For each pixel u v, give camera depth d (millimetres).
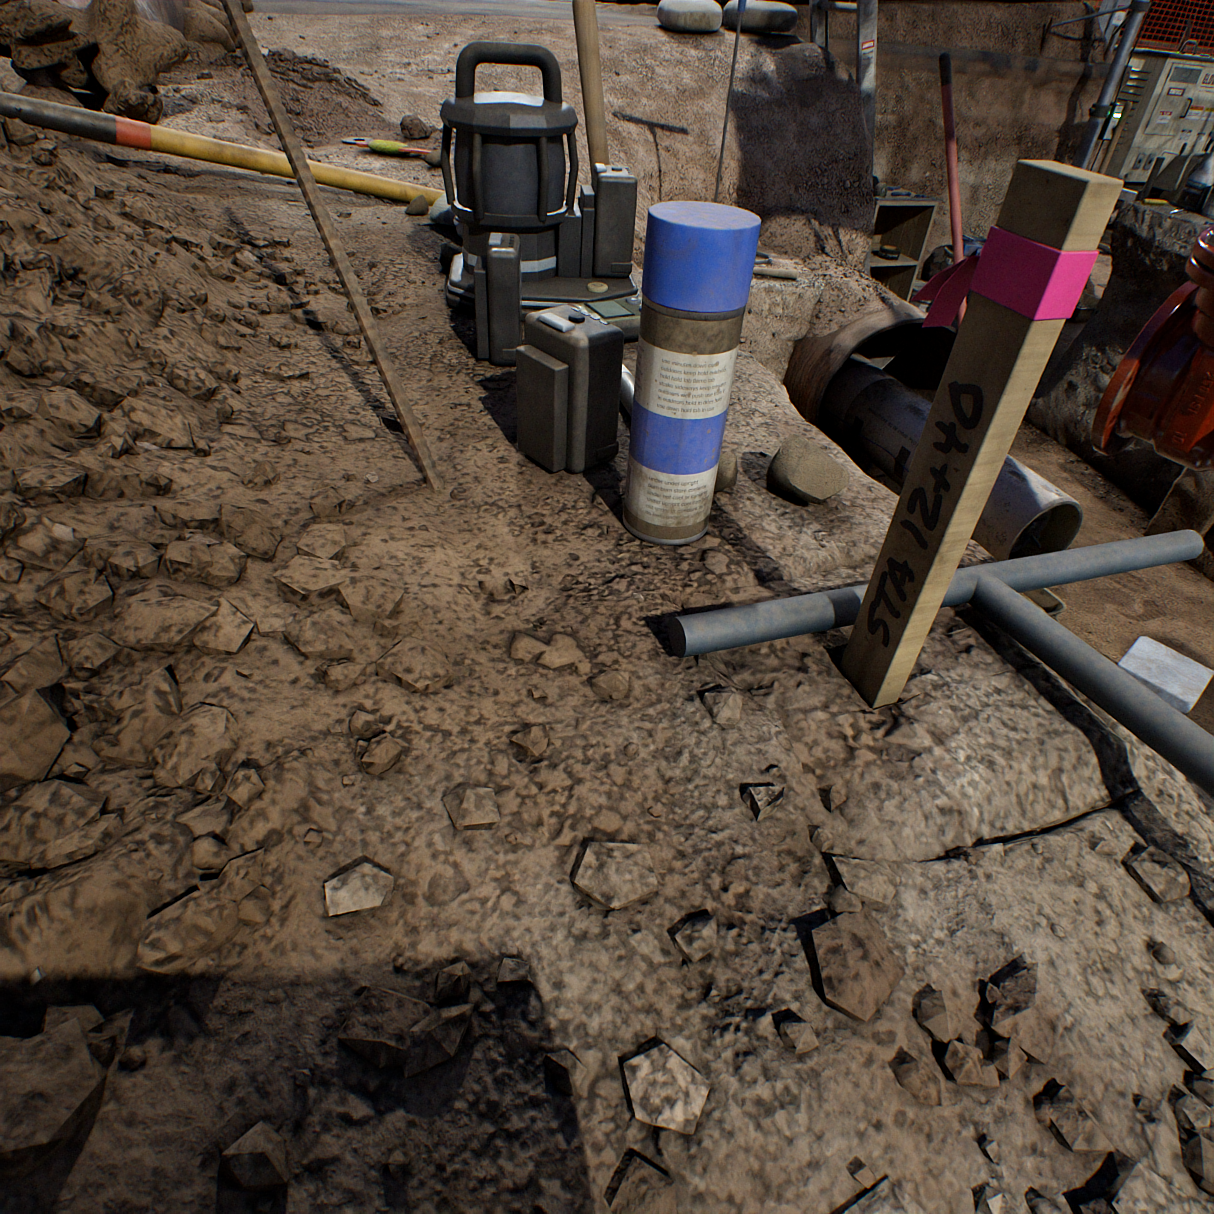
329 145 1697
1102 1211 279
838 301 2633
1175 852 414
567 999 309
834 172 3012
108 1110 250
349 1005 292
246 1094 264
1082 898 379
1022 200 299
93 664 373
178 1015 281
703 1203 273
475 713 411
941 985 336
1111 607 2475
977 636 509
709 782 395
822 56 3023
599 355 574
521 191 844
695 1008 318
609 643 471
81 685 371
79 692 360
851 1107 299
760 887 360
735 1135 285
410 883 332
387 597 460
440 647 442
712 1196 274
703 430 506
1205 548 2648
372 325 588
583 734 404
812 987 330
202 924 291
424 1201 259
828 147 2998
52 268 581
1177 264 2827
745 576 545
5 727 320
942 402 360
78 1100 242
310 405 667
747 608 457
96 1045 258
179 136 1138
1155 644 2047
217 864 314
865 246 3115
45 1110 235
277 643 419
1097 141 4673
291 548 493
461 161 844
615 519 589
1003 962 346
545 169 828
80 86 1259
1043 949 353
